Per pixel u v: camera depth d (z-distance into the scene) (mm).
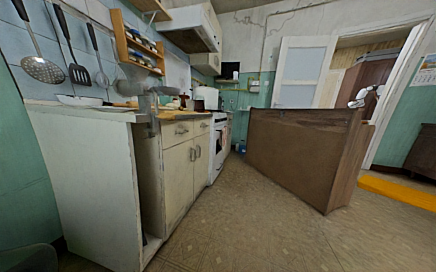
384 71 3027
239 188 1455
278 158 1552
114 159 540
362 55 3227
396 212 1304
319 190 1177
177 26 1140
